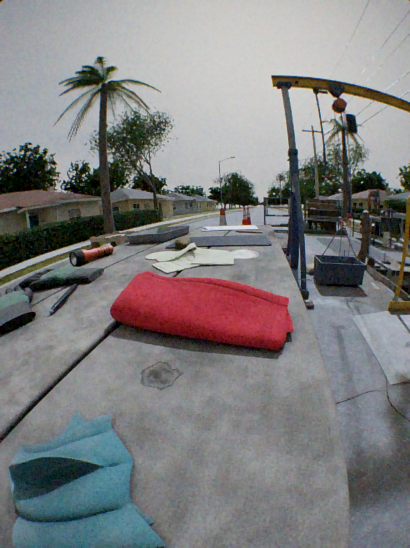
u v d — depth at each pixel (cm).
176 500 7.0
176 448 10.2
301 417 11.4
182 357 18.6
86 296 34.4
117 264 55.6
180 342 20.8
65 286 41.0
